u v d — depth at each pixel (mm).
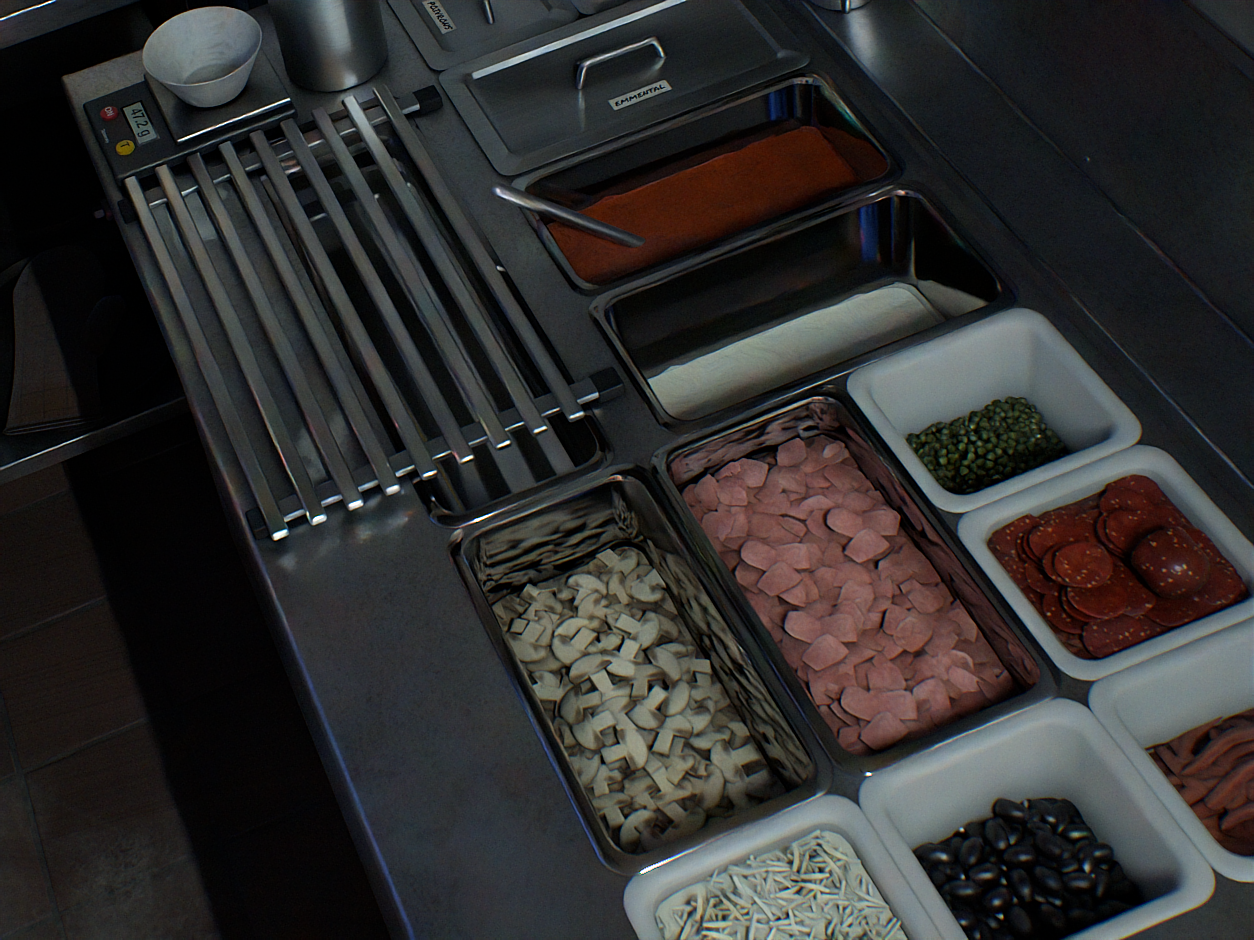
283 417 1818
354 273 1988
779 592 1637
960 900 1477
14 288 2899
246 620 2794
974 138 1882
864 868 1454
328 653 1634
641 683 1641
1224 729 1560
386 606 1657
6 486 3036
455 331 1912
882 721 1543
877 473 1692
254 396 1816
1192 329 1688
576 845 1485
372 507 1730
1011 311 1767
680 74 2057
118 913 2520
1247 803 1513
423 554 1687
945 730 1500
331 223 1961
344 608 1662
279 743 2649
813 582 1641
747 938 1426
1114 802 1472
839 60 2028
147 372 2766
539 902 1459
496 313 1914
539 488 1713
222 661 2754
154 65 2088
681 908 1447
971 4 1914
